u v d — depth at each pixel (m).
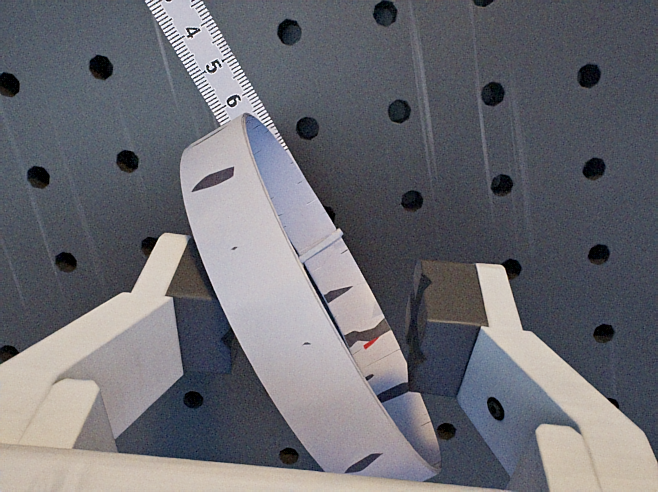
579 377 0.076
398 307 0.165
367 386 0.080
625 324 0.166
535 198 0.156
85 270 0.162
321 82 0.148
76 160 0.154
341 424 0.081
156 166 0.154
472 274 0.093
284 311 0.079
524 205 0.157
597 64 0.147
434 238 0.159
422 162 0.154
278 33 0.148
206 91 0.148
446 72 0.148
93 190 0.156
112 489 0.051
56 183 0.155
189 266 0.089
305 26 0.145
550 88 0.149
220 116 0.150
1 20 0.145
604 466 0.065
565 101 0.150
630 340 0.168
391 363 0.149
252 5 0.143
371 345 0.153
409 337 0.101
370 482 0.054
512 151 0.153
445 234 0.159
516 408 0.080
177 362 0.091
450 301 0.087
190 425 0.175
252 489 0.052
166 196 0.156
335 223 0.158
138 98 0.149
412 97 0.149
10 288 0.163
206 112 0.150
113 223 0.158
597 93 0.149
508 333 0.082
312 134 0.164
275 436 0.176
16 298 0.164
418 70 0.148
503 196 0.156
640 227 0.159
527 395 0.077
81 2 0.143
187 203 0.088
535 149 0.153
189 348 0.091
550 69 0.147
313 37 0.145
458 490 0.055
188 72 0.148
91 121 0.151
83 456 0.054
